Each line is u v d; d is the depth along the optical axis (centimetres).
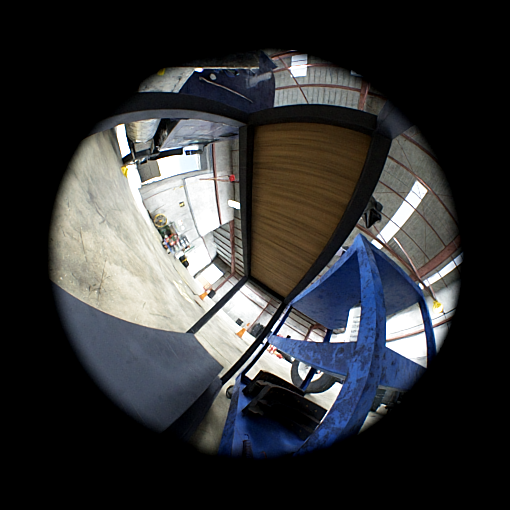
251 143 18.9
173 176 443.8
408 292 11.6
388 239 329.9
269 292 63.1
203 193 720.1
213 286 1809.0
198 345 30.0
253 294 1780.9
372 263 15.1
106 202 30.6
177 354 16.0
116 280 27.1
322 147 12.2
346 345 9.4
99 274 15.6
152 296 60.6
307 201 22.8
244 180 26.6
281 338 39.4
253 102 78.6
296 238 32.0
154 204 447.4
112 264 28.3
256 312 1561.2
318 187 18.8
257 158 22.5
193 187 618.5
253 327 1387.2
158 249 222.5
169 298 94.8
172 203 555.2
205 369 18.6
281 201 27.6
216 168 660.6
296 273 41.5
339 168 13.1
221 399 20.8
